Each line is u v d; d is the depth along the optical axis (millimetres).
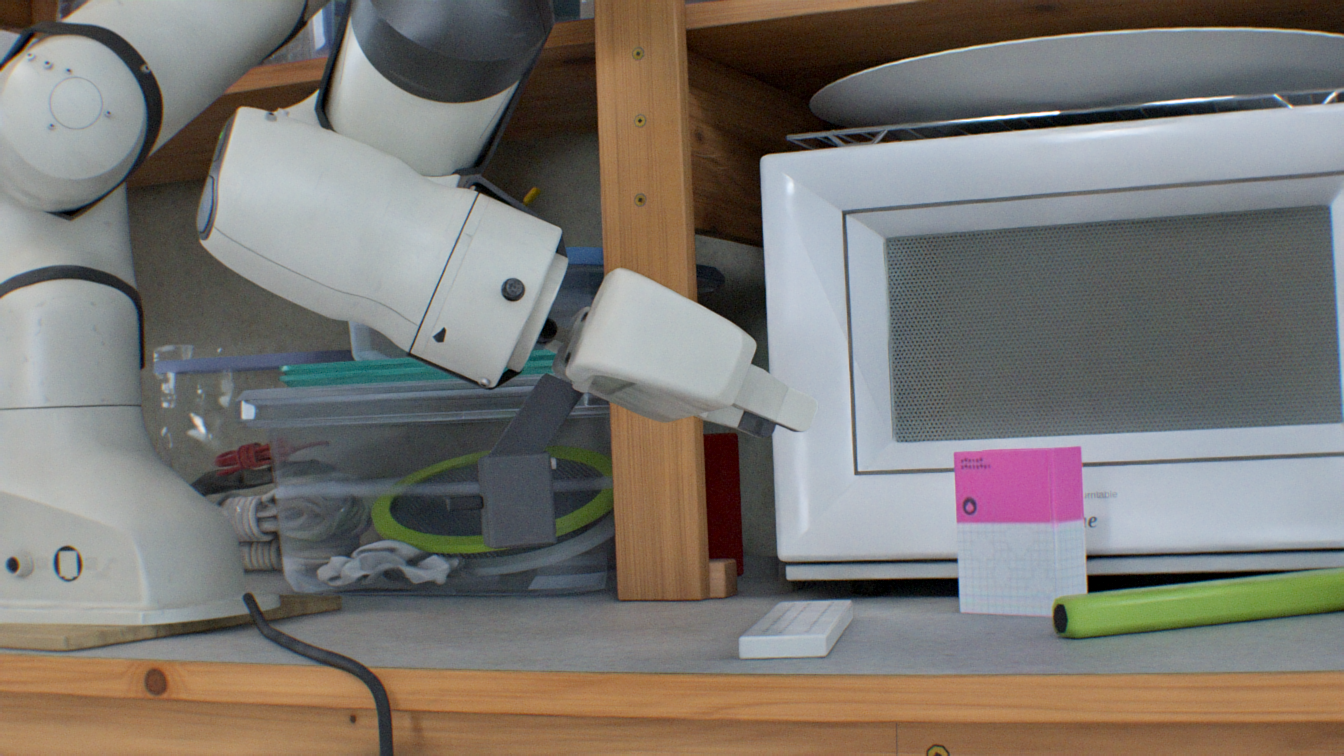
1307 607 1000
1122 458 1166
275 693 994
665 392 902
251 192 890
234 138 898
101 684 1040
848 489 1235
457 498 939
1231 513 1139
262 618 1152
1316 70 1201
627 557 1304
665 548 1293
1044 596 1081
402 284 903
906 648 968
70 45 1173
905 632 1041
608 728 945
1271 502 1129
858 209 1235
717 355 861
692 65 1383
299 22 1331
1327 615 998
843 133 1271
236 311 1935
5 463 1215
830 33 1347
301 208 891
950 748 877
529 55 933
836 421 1239
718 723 922
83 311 1225
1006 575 1100
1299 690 792
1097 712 826
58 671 1053
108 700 1069
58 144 1158
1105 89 1199
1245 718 801
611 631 1116
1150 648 911
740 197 1461
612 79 1316
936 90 1238
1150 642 934
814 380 1245
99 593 1175
